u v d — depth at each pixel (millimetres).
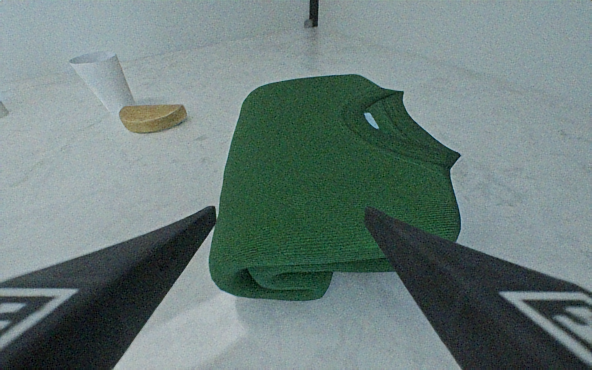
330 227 165
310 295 218
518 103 495
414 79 607
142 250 61
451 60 664
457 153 220
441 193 183
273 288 203
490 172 352
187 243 81
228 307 233
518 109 478
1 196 362
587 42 452
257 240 165
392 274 249
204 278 255
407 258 69
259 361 201
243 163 236
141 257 58
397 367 194
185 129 480
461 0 593
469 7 584
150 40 837
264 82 637
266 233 166
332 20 988
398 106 289
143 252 60
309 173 204
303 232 163
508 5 525
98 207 337
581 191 318
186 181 368
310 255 160
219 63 768
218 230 196
